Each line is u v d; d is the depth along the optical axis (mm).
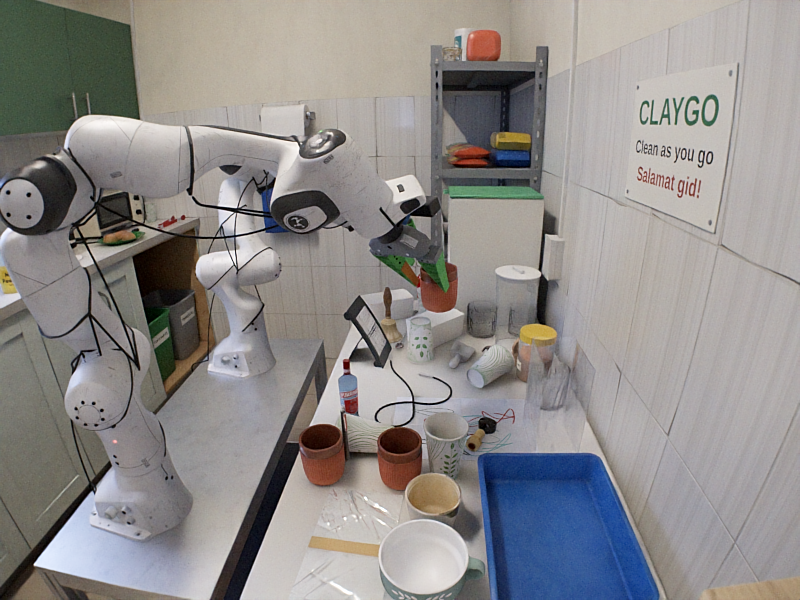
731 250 476
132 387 676
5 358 1201
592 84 932
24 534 1201
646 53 662
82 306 637
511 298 1343
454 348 1205
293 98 2163
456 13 1957
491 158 1646
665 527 594
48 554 702
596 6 868
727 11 436
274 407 1198
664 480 614
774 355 398
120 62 1993
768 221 408
